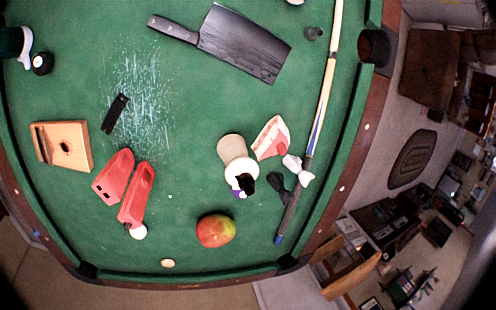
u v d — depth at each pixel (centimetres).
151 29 29.5
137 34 29.1
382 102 47.7
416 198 253.8
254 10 32.9
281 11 34.1
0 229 65.0
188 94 37.3
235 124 43.1
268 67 38.8
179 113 38.5
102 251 50.9
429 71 112.7
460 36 75.9
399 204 260.0
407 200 255.9
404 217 212.3
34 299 56.2
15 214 95.3
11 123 23.8
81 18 23.2
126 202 27.7
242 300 148.5
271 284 175.7
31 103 25.2
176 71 34.6
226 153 38.1
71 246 46.2
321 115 45.6
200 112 39.7
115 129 35.7
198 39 31.6
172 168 43.7
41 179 33.1
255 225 61.7
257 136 46.0
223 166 47.3
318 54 40.6
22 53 17.8
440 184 405.9
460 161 361.3
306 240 70.2
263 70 38.7
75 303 86.0
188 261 63.4
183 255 60.8
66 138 29.9
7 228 77.3
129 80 32.5
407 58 135.6
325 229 70.6
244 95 40.7
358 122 48.0
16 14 13.9
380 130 173.7
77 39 24.8
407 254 187.3
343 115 50.7
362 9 37.3
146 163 39.8
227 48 34.5
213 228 45.0
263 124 45.0
